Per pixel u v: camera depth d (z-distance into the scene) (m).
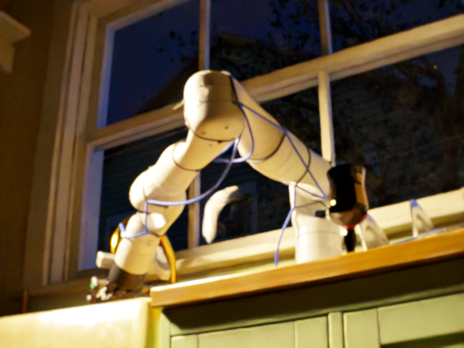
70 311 1.288
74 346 1.252
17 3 2.860
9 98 2.639
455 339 0.914
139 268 1.504
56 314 1.301
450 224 1.598
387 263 0.978
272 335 1.050
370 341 0.969
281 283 1.053
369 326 0.977
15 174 2.458
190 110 1.194
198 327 1.121
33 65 2.632
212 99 1.176
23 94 2.599
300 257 1.478
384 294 0.983
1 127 2.601
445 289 0.940
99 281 1.538
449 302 0.931
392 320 0.964
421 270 0.968
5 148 2.542
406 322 0.952
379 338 0.964
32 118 2.517
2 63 2.664
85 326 1.255
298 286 1.051
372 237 1.415
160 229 1.469
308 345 1.014
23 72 2.651
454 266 0.945
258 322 1.070
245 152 1.344
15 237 2.343
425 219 1.400
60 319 1.292
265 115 1.309
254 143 1.320
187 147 1.236
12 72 2.691
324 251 1.460
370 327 0.976
